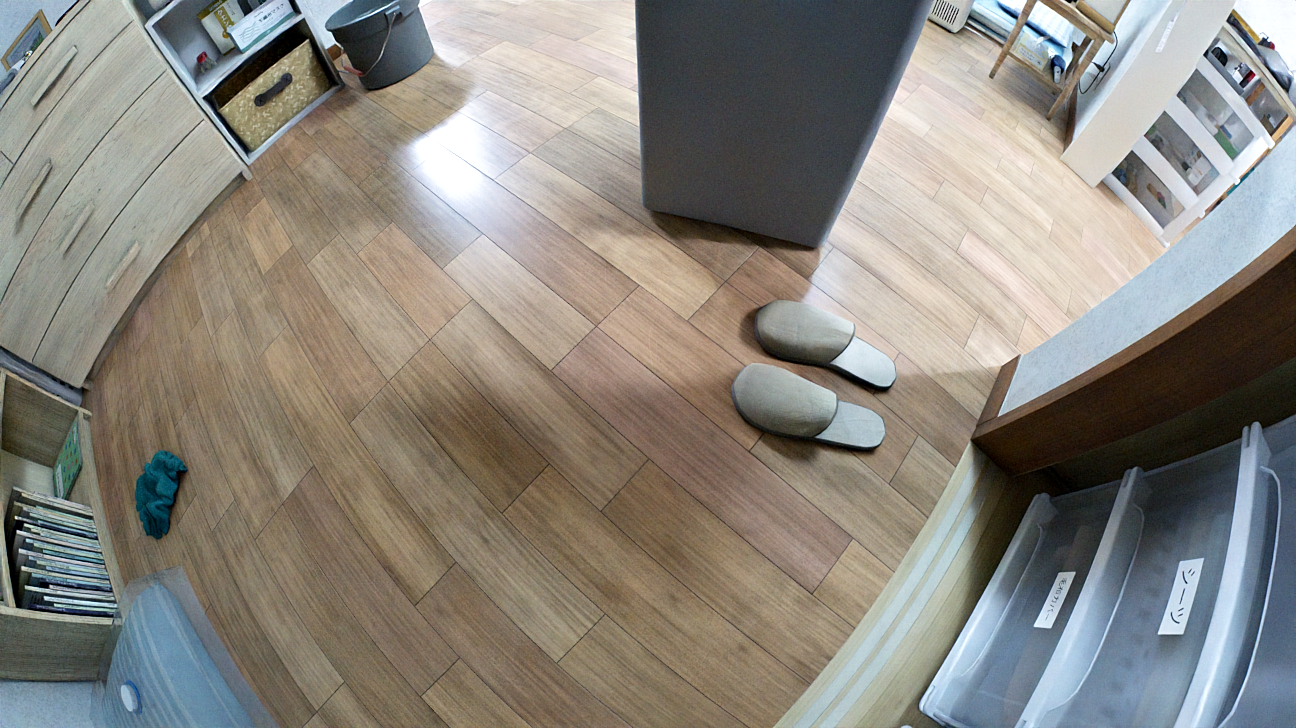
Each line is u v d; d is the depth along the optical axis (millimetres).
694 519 634
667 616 585
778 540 620
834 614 578
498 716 527
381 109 1003
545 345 731
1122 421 378
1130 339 351
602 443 674
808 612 581
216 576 571
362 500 639
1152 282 338
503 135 923
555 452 669
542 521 633
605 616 585
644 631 578
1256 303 154
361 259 808
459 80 1027
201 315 780
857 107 490
